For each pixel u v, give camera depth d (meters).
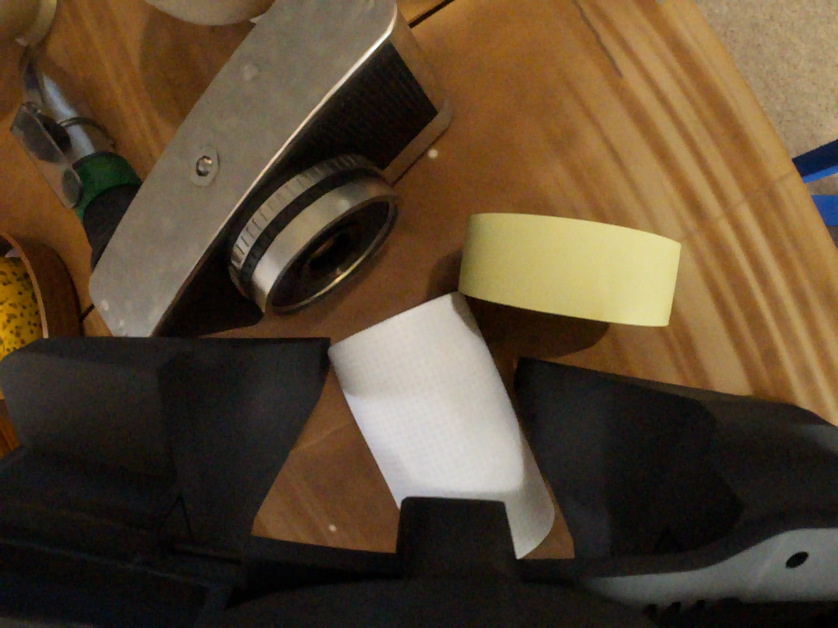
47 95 0.151
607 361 0.133
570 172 0.128
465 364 0.110
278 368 0.089
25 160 0.201
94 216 0.139
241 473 0.077
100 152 0.149
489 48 0.129
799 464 0.052
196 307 0.107
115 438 0.053
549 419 0.104
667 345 0.127
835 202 0.494
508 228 0.088
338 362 0.114
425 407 0.106
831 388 0.113
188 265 0.093
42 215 0.201
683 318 0.125
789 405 0.057
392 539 0.164
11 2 0.157
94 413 0.051
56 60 0.185
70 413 0.052
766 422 0.052
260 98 0.083
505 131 0.132
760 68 0.661
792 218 0.110
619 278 0.080
